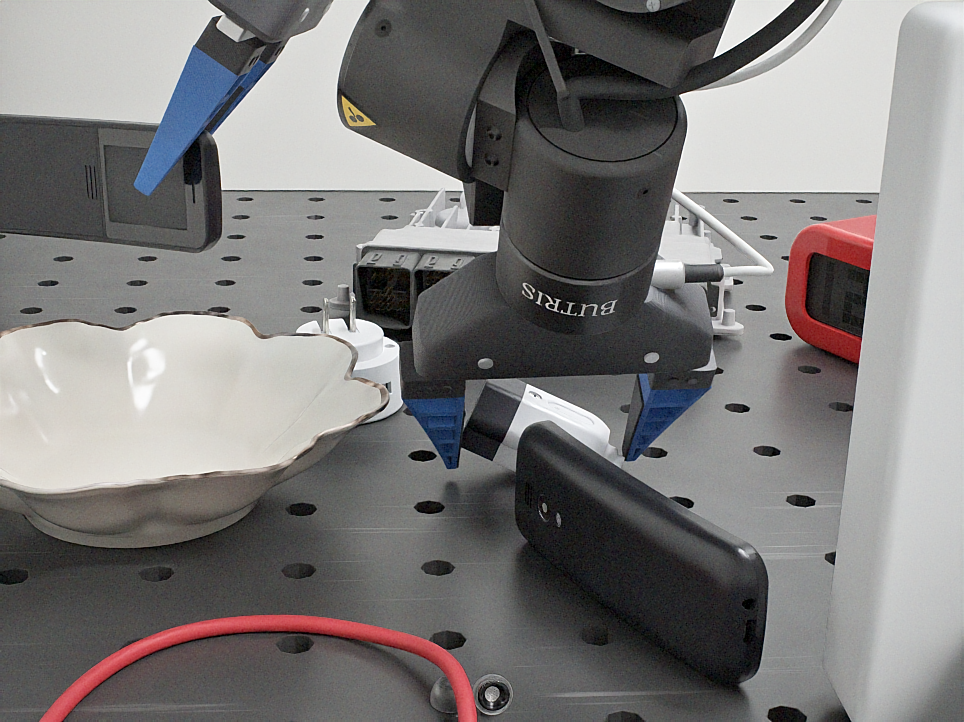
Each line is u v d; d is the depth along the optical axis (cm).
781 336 82.0
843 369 76.8
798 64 110.7
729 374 75.6
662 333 54.3
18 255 92.4
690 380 57.9
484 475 63.0
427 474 63.0
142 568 54.4
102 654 48.8
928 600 42.7
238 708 46.0
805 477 63.7
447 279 54.8
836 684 45.9
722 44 109.6
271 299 85.3
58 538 56.4
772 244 99.7
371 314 80.8
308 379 64.0
